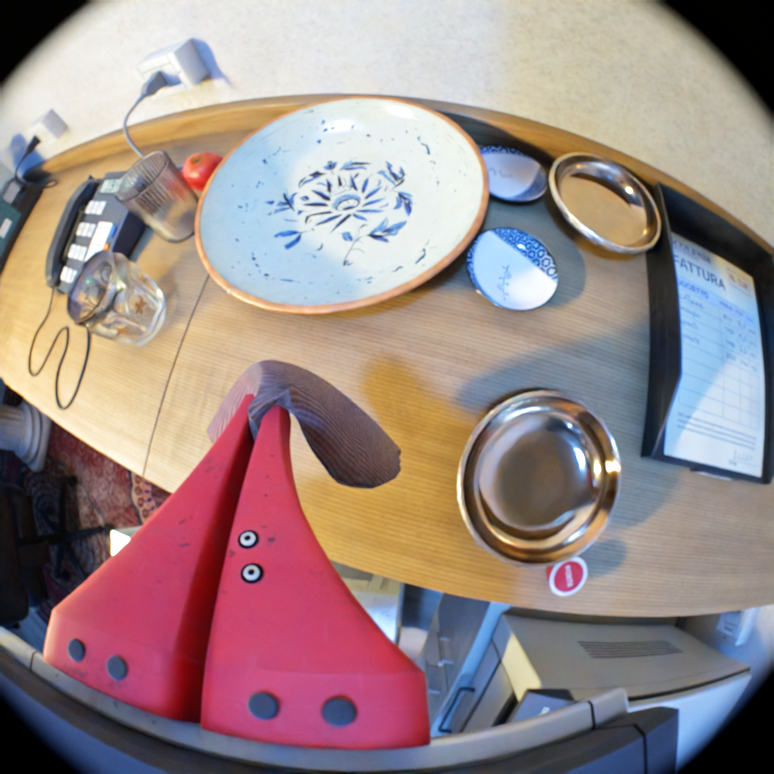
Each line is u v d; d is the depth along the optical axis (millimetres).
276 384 98
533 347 345
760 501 266
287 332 377
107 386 396
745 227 289
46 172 559
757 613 275
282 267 373
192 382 379
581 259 357
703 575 266
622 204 345
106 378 398
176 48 270
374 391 354
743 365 299
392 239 371
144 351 397
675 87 186
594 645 413
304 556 56
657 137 273
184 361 386
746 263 318
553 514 296
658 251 315
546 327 347
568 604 291
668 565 280
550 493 301
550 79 275
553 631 478
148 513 1279
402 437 343
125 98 386
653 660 329
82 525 1305
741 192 250
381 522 330
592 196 354
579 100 287
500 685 402
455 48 278
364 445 131
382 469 136
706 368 307
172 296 407
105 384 397
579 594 291
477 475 307
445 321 360
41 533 1329
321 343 370
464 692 528
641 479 305
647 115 251
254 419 88
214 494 68
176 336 394
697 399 303
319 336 372
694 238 338
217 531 64
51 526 1196
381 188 387
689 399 305
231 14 245
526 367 342
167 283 412
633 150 317
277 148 394
